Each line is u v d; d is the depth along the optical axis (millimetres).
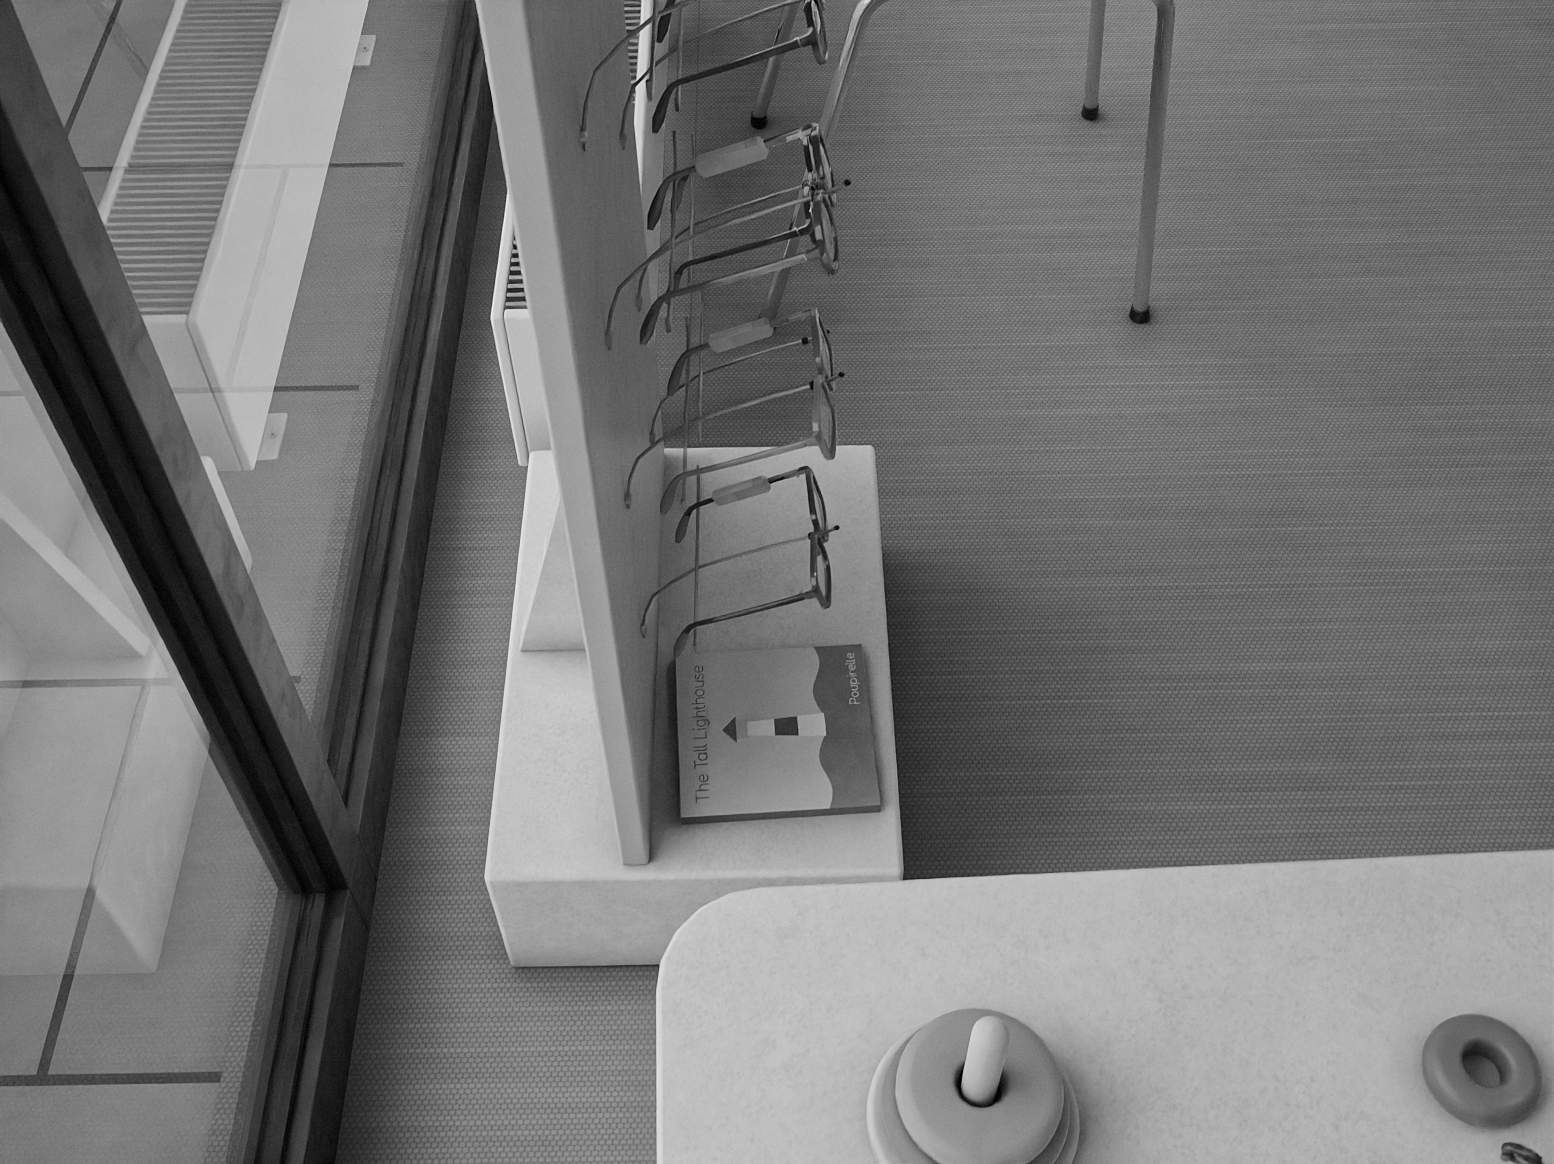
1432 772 1536
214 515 1059
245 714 1164
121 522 997
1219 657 1619
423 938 1440
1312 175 2077
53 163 828
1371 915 941
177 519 1007
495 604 1667
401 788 1534
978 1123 812
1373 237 2003
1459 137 2122
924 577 1684
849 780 1335
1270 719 1573
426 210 1904
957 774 1539
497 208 2050
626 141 1147
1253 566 1689
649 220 1016
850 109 2169
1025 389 1848
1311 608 1655
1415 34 2263
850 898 950
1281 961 924
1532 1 2309
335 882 1368
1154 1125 867
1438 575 1680
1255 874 957
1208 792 1524
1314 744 1556
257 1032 1298
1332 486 1755
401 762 1552
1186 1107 873
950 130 2140
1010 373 1864
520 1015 1395
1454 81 2196
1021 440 1800
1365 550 1701
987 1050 773
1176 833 1498
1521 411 1821
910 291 1950
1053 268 1973
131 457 963
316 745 1285
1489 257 1978
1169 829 1501
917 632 1641
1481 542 1706
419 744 1564
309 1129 1251
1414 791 1523
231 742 1191
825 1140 863
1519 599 1660
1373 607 1655
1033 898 949
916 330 1909
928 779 1535
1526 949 927
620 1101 1349
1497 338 1892
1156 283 1955
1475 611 1651
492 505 1748
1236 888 952
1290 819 1506
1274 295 1940
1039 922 940
